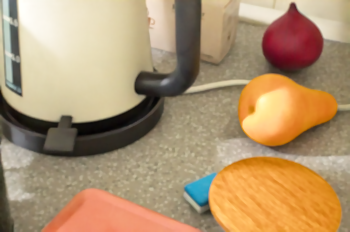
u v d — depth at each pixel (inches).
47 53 17.91
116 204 14.27
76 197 14.38
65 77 18.31
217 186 15.15
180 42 17.74
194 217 17.49
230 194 14.74
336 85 24.53
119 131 19.62
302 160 20.08
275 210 14.16
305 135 21.35
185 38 17.57
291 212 14.14
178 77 18.55
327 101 21.24
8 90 19.63
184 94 23.40
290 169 15.63
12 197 17.88
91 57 18.15
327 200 14.77
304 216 14.11
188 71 18.27
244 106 19.97
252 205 14.32
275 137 19.49
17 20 17.69
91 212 14.02
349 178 19.36
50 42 17.70
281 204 14.31
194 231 13.57
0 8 18.25
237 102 23.06
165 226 13.73
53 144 17.69
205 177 18.19
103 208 14.15
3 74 19.61
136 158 19.77
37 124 19.53
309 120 20.20
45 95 18.73
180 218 17.43
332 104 21.44
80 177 18.81
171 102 22.85
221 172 15.69
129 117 20.28
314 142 21.00
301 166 15.99
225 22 24.69
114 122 19.86
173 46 26.07
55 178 18.72
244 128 20.14
